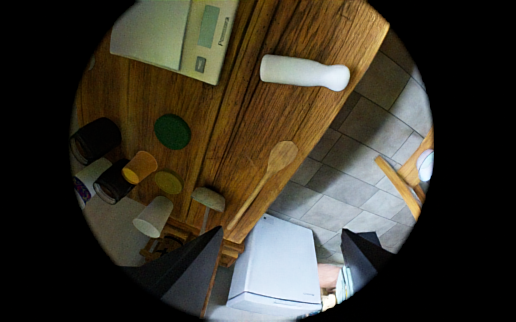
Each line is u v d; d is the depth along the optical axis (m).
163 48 0.226
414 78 0.894
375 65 0.919
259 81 0.256
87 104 0.326
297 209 1.640
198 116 0.302
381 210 1.503
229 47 0.237
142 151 0.364
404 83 0.929
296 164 0.323
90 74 0.286
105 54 0.262
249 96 0.270
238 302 1.044
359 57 0.216
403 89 0.950
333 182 1.408
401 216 1.517
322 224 1.711
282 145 0.298
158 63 0.239
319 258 2.097
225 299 1.343
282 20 0.209
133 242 1.070
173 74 0.268
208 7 0.198
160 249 1.239
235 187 0.379
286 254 1.377
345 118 1.119
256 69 0.247
